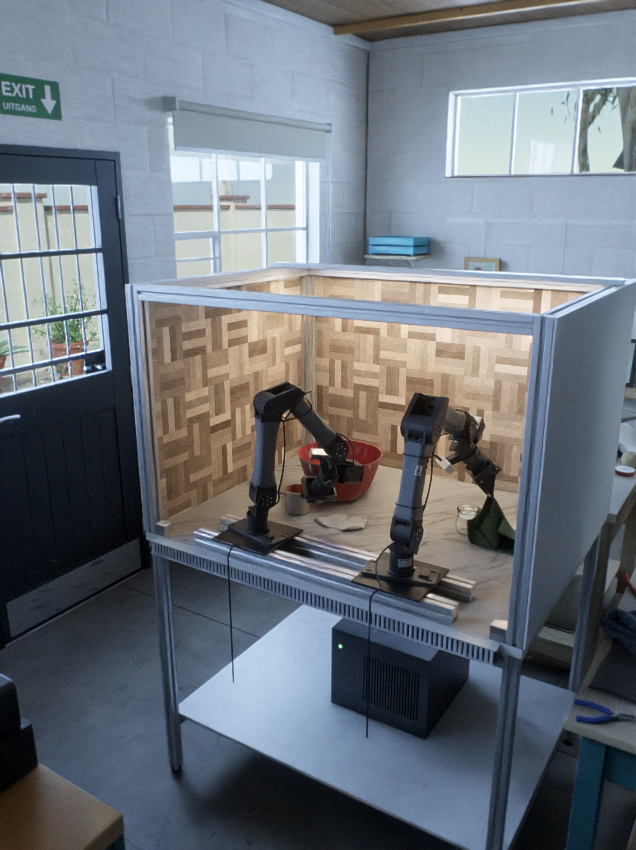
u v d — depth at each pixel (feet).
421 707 7.426
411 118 15.865
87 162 10.259
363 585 5.912
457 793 6.817
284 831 7.310
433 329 8.216
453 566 6.516
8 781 3.775
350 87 15.648
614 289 6.127
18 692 9.408
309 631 9.447
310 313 5.539
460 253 16.023
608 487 7.350
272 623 10.997
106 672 9.827
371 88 16.171
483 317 4.821
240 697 8.172
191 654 10.231
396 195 16.498
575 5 12.845
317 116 14.774
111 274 10.950
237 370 8.075
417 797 6.773
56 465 10.681
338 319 8.848
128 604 11.515
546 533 5.252
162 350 7.028
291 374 9.007
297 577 6.327
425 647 7.453
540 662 10.014
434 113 15.556
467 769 7.111
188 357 7.359
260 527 6.698
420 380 8.464
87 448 11.127
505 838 6.319
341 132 15.623
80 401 10.840
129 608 11.401
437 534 7.151
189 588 12.002
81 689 9.476
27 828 3.554
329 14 13.553
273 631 9.447
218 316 7.655
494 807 5.824
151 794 7.772
